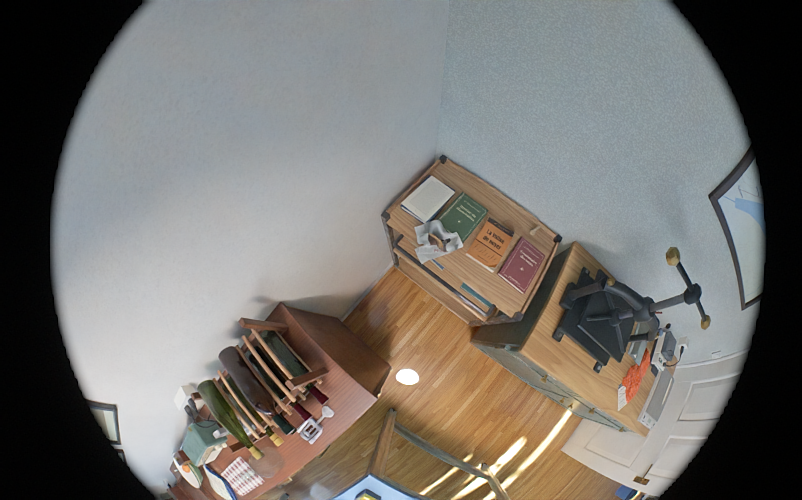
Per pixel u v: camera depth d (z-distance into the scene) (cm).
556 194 71.5
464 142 85.8
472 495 90.7
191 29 8.4
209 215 32.4
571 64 33.5
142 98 8.8
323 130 45.3
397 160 81.1
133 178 13.9
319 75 33.9
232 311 51.8
